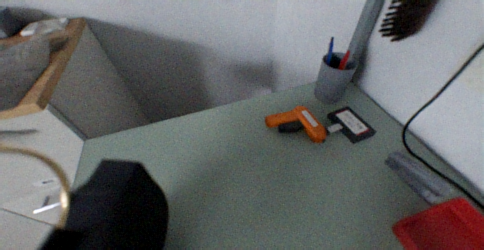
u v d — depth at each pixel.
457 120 0.370
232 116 0.497
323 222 0.331
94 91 0.622
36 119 0.424
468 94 0.344
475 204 0.346
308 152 0.422
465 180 0.384
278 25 0.943
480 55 0.311
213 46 0.935
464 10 0.321
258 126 0.473
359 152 0.420
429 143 0.429
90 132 0.541
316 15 0.666
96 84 0.646
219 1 0.807
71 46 0.567
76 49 0.588
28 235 0.715
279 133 0.458
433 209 0.318
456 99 0.363
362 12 0.452
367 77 0.537
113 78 0.794
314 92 0.540
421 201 0.351
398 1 0.324
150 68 0.907
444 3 0.342
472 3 0.310
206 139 0.450
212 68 1.018
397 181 0.376
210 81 1.072
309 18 0.705
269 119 0.455
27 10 0.635
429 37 0.376
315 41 0.708
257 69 1.123
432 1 0.304
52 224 0.717
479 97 0.332
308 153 0.421
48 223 0.710
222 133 0.461
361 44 0.494
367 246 0.307
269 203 0.353
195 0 0.775
